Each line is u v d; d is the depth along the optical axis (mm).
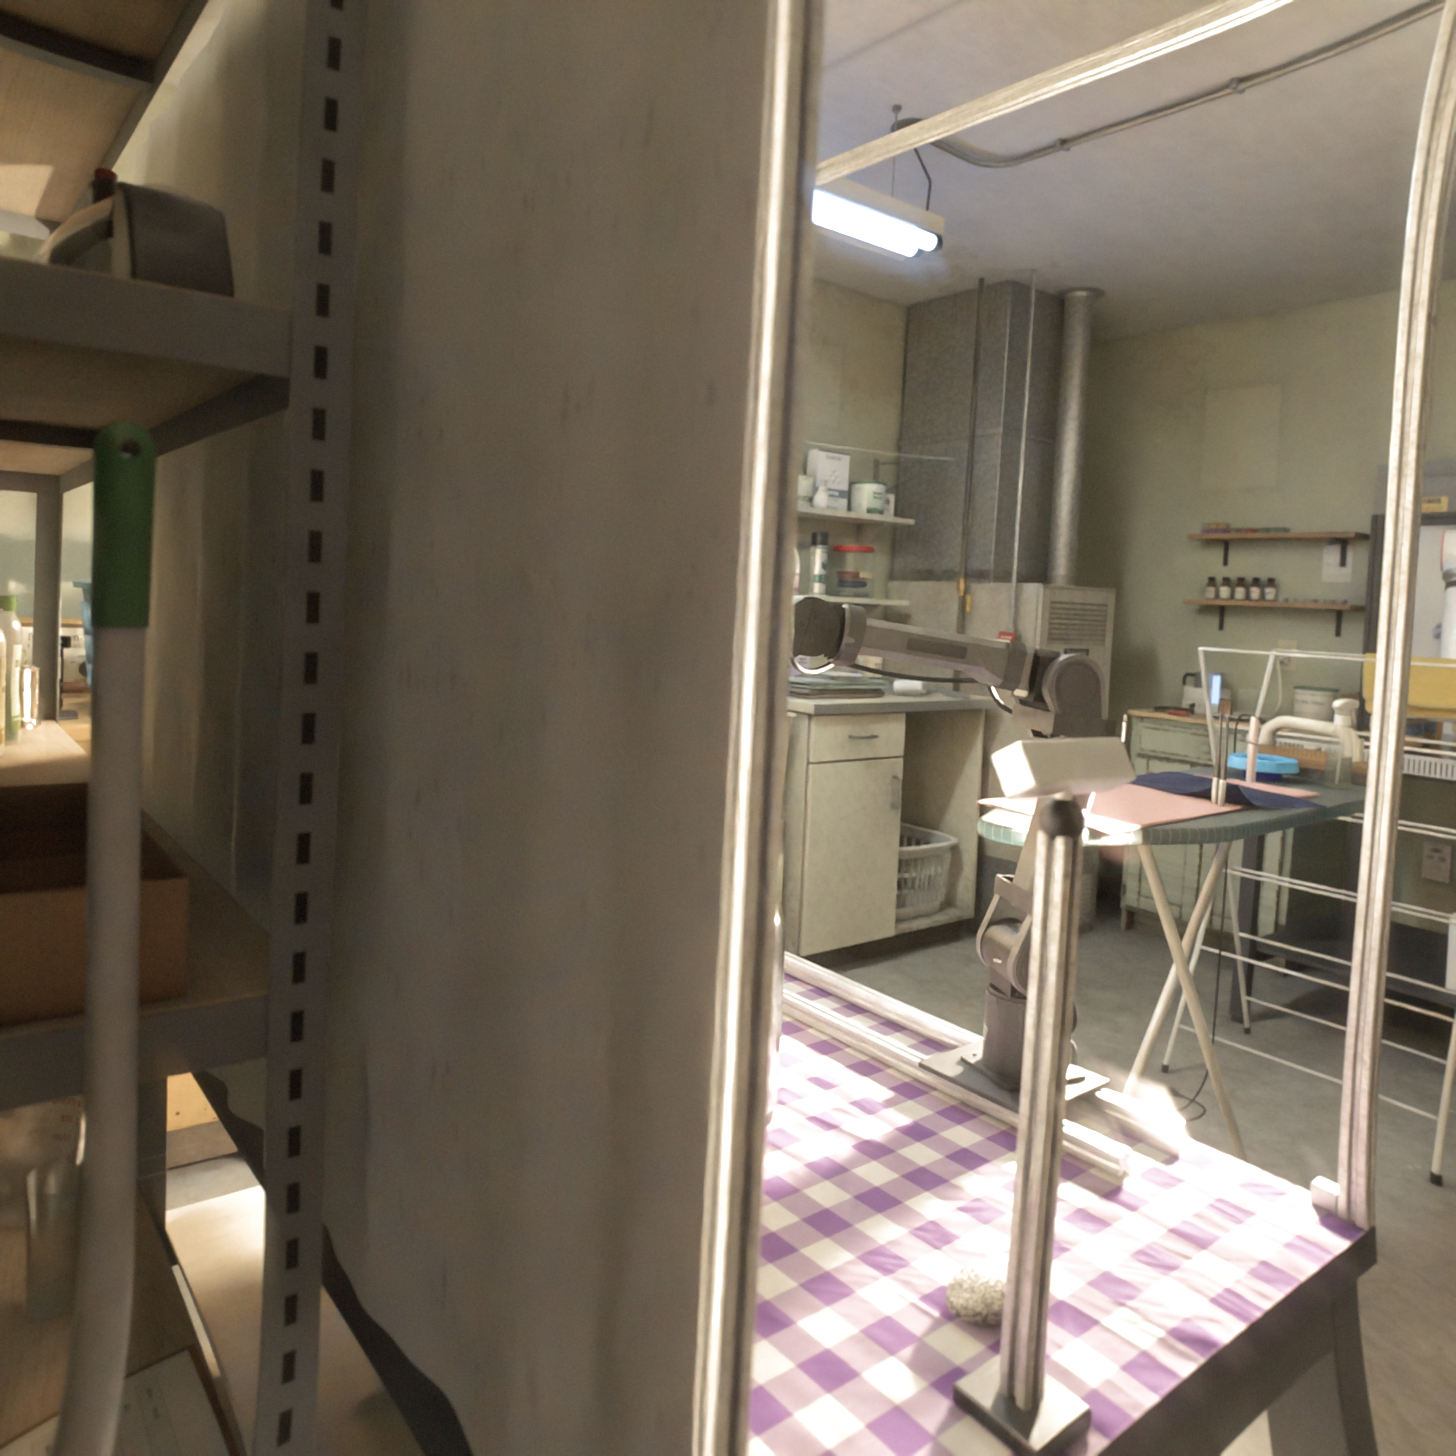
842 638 1020
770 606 433
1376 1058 881
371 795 728
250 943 745
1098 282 3871
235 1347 1310
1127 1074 2780
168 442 1076
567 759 524
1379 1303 1913
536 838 541
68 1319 955
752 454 439
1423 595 3499
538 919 538
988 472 3950
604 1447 486
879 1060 1165
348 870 764
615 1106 488
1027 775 608
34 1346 928
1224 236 3326
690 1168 434
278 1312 669
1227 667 4222
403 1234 681
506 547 588
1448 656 2765
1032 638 3769
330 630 665
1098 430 4693
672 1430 439
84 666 2392
